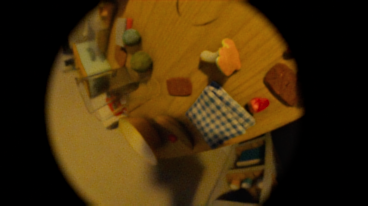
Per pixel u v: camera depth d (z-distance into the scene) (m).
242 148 0.867
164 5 0.164
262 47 0.112
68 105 0.442
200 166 0.709
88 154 0.409
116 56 0.359
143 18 0.210
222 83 0.183
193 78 0.217
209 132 0.223
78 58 0.346
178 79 0.233
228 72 0.137
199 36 0.165
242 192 0.606
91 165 0.393
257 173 0.510
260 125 0.167
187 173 0.635
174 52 0.213
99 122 0.513
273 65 0.113
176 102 0.281
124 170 0.469
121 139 0.540
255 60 0.129
